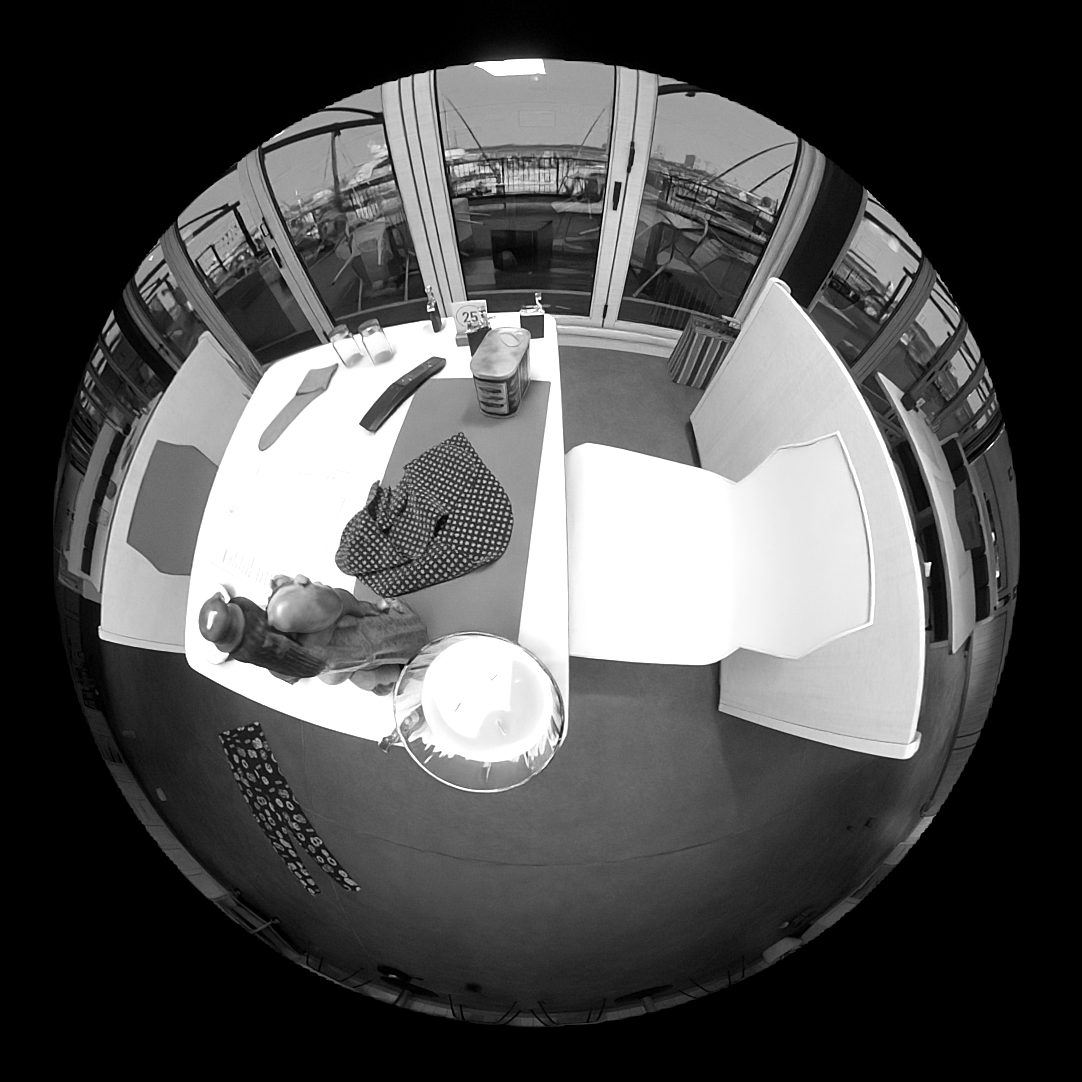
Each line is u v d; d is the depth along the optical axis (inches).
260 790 29.31
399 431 15.32
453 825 31.51
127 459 18.80
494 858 29.64
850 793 26.24
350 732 10.95
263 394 17.60
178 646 21.79
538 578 13.14
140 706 27.56
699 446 44.19
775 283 18.50
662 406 51.66
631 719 36.65
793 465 18.08
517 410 15.28
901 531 10.72
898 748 6.53
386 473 14.54
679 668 38.54
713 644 22.01
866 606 10.38
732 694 31.04
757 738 34.33
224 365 26.44
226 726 32.89
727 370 33.11
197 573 13.03
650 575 24.71
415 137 13.12
